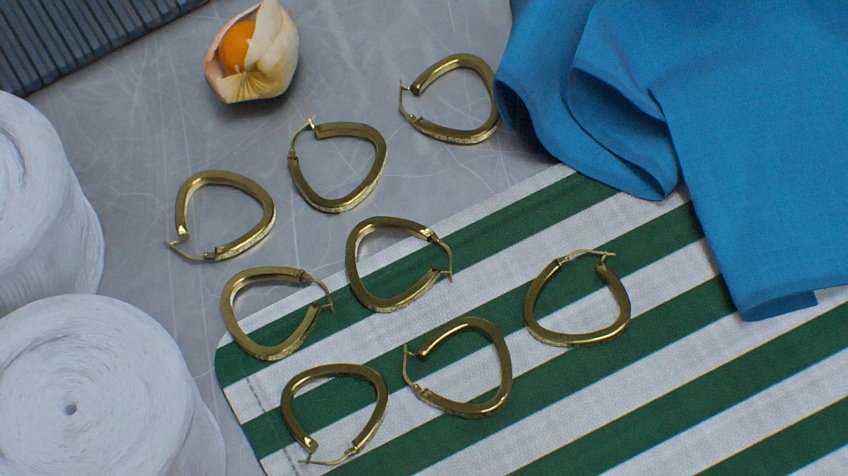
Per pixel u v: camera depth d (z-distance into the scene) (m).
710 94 0.715
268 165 0.739
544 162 0.730
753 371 0.687
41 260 0.687
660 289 0.702
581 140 0.727
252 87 0.739
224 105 0.751
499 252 0.713
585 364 0.693
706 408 0.683
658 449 0.678
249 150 0.742
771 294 0.685
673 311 0.698
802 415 0.679
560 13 0.723
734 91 0.716
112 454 0.644
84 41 0.760
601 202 0.718
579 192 0.720
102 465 0.644
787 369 0.686
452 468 0.682
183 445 0.648
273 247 0.725
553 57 0.720
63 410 0.652
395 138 0.739
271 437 0.692
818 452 0.673
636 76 0.733
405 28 0.758
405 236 0.722
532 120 0.715
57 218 0.685
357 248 0.722
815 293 0.697
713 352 0.691
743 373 0.687
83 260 0.711
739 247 0.694
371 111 0.744
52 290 0.699
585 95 0.728
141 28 0.762
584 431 0.683
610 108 0.731
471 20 0.757
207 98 0.753
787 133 0.713
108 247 0.730
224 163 0.741
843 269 0.693
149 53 0.763
